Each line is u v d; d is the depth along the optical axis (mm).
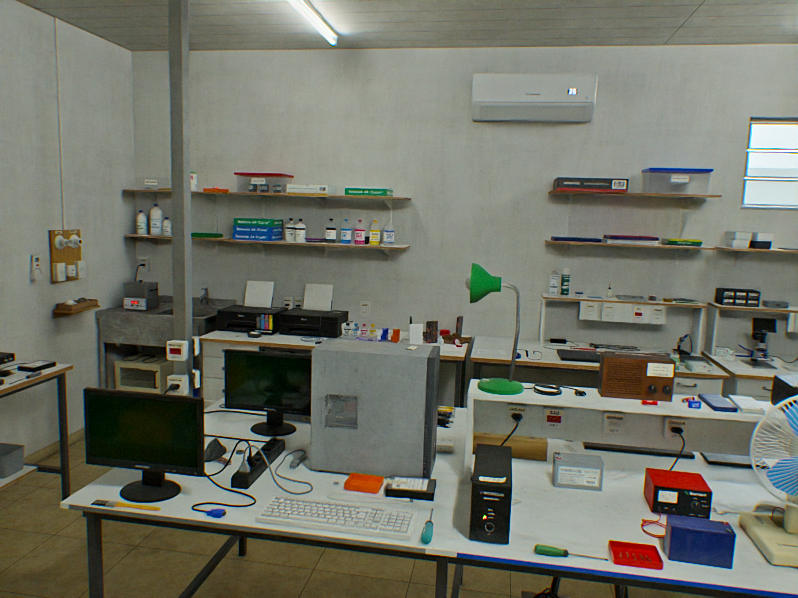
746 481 2086
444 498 1888
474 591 2758
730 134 4081
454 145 4394
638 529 1739
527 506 1854
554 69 4216
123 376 4662
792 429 1537
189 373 2321
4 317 3648
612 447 2315
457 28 3859
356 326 4618
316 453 2033
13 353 3390
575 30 3819
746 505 1909
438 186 4450
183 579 2775
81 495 1831
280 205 4671
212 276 4839
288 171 4626
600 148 4230
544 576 2890
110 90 4494
